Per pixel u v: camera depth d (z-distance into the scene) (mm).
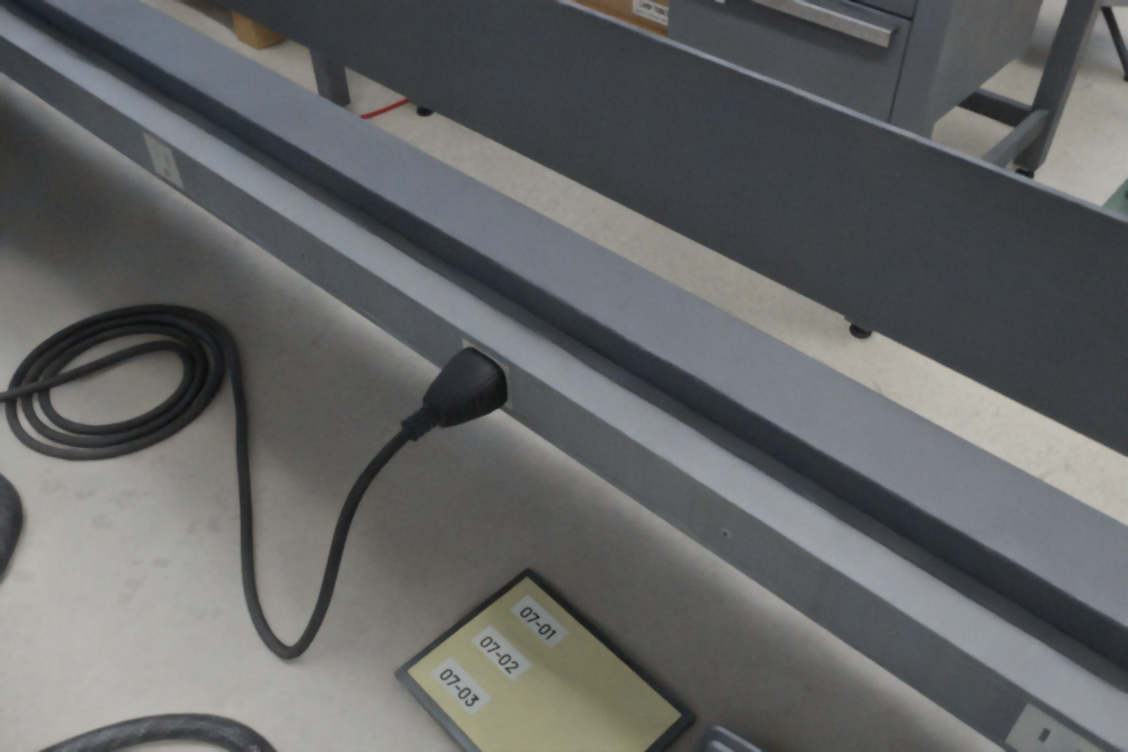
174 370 673
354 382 664
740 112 346
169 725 484
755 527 435
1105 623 375
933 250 322
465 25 419
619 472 487
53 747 477
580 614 532
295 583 554
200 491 600
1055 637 389
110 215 798
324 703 504
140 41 703
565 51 387
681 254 1961
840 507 434
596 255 529
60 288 735
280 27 518
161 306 710
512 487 600
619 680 504
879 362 1744
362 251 564
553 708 494
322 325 704
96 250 767
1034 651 385
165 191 821
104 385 664
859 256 344
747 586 550
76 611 543
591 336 501
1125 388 302
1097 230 282
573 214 2058
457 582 553
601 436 481
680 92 359
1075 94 2376
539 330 516
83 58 727
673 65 355
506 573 557
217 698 506
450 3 418
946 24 1370
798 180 344
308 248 590
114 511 590
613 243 1988
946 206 311
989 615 396
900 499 414
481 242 537
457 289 540
